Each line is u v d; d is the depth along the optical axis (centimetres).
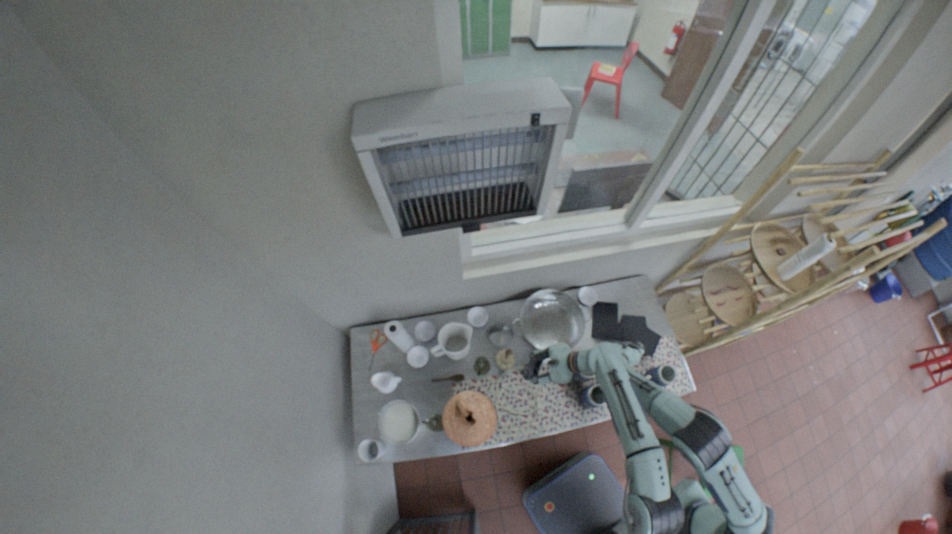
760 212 111.0
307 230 71.9
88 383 28.8
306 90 42.7
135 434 34.3
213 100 39.4
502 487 158.5
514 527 146.8
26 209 22.4
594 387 104.9
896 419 135.0
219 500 46.7
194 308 54.5
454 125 42.8
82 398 27.2
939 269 152.5
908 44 36.2
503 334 118.5
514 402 110.5
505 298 132.9
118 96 32.7
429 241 85.5
